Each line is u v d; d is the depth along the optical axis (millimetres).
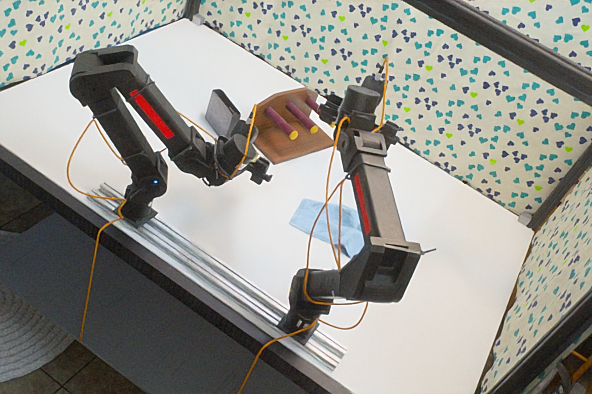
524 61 797
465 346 1442
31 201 2377
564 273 1286
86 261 1976
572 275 1250
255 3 2003
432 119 1902
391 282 976
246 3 2017
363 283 957
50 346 1966
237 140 1271
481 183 1918
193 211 1469
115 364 1756
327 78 2007
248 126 1337
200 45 2019
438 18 823
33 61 1596
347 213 1580
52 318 1795
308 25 1951
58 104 1585
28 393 1853
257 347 1285
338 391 1245
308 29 1956
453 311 1513
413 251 948
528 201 1878
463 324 1492
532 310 1356
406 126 1960
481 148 1874
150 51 1898
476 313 1535
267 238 1485
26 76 1610
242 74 1975
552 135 1748
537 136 1774
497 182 1897
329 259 1502
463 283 1599
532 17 1634
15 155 1419
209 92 1844
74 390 1905
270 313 1299
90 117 1590
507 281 1663
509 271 1697
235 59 2027
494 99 1779
